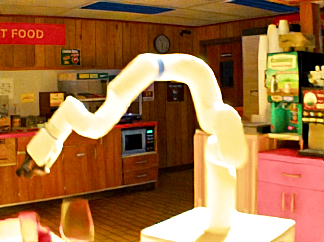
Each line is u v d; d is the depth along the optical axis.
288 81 3.192
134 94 1.424
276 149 3.406
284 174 3.083
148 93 6.799
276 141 3.405
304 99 3.080
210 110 1.386
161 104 6.966
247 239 1.365
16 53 5.467
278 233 1.408
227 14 6.049
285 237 1.466
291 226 1.503
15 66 5.469
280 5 5.247
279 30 3.585
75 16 5.921
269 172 3.234
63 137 1.472
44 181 4.994
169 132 7.090
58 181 5.107
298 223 3.043
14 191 4.764
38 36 5.623
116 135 5.585
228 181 1.443
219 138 1.355
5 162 4.710
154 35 6.822
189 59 1.370
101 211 4.934
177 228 1.506
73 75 5.426
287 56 3.181
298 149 3.374
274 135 3.336
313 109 3.026
